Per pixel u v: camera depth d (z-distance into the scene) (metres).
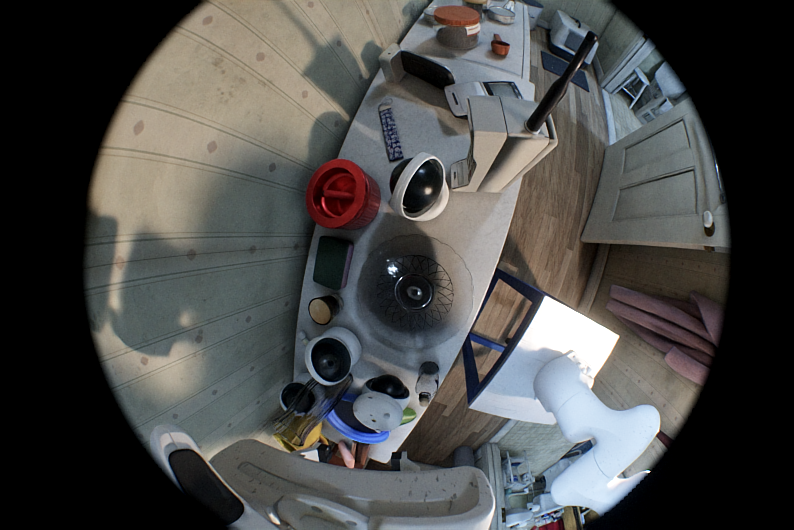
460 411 1.171
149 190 0.067
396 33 0.305
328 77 0.239
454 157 0.316
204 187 0.141
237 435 0.211
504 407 0.428
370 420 0.253
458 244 0.327
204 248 0.164
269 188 0.247
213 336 0.192
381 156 0.340
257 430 0.289
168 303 0.112
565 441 0.980
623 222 0.565
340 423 0.402
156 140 0.052
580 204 0.924
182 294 0.136
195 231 0.145
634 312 0.420
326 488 0.057
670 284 0.280
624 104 0.650
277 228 0.295
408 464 0.104
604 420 0.139
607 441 0.095
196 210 0.139
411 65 0.271
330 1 0.111
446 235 0.330
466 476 0.073
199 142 0.109
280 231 0.304
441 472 0.083
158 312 0.095
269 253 0.293
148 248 0.080
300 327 0.405
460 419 1.175
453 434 1.197
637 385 0.280
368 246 0.357
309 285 0.389
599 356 0.359
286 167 0.263
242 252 0.233
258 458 0.063
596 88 0.728
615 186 0.671
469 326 0.333
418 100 0.318
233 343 0.236
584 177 0.897
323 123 0.294
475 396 0.455
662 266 0.349
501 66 0.289
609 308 0.579
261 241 0.267
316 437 0.369
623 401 0.309
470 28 0.227
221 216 0.180
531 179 0.985
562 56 0.731
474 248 0.322
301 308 0.399
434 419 1.215
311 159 0.311
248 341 0.274
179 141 0.083
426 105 0.316
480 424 1.148
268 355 0.339
